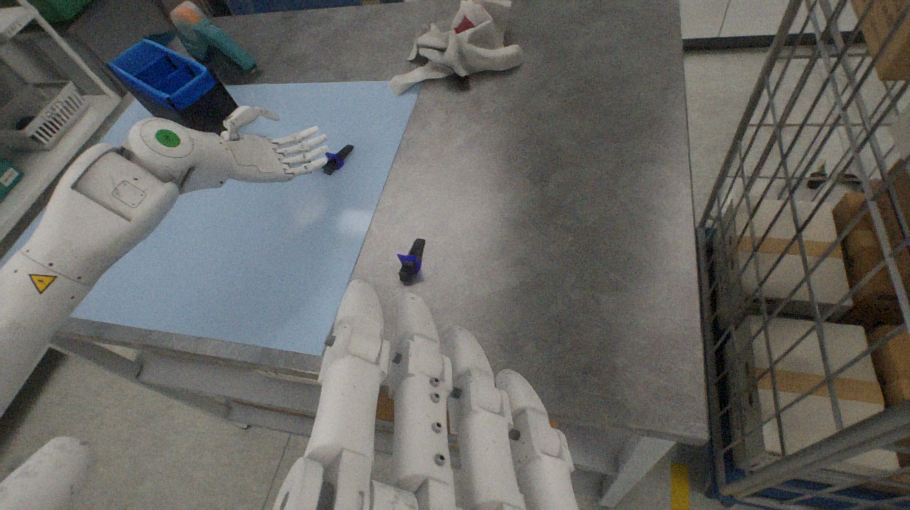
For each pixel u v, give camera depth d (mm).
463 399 132
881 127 1797
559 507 115
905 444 912
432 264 698
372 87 970
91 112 1999
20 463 87
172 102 860
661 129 756
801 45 2118
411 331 141
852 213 1158
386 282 696
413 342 135
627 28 916
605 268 638
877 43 700
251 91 1051
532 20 993
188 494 1538
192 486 1550
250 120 717
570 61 894
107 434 1719
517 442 135
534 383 571
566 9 991
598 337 587
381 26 1099
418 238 726
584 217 691
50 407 1833
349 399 104
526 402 145
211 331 707
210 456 1595
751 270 1168
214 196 878
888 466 900
